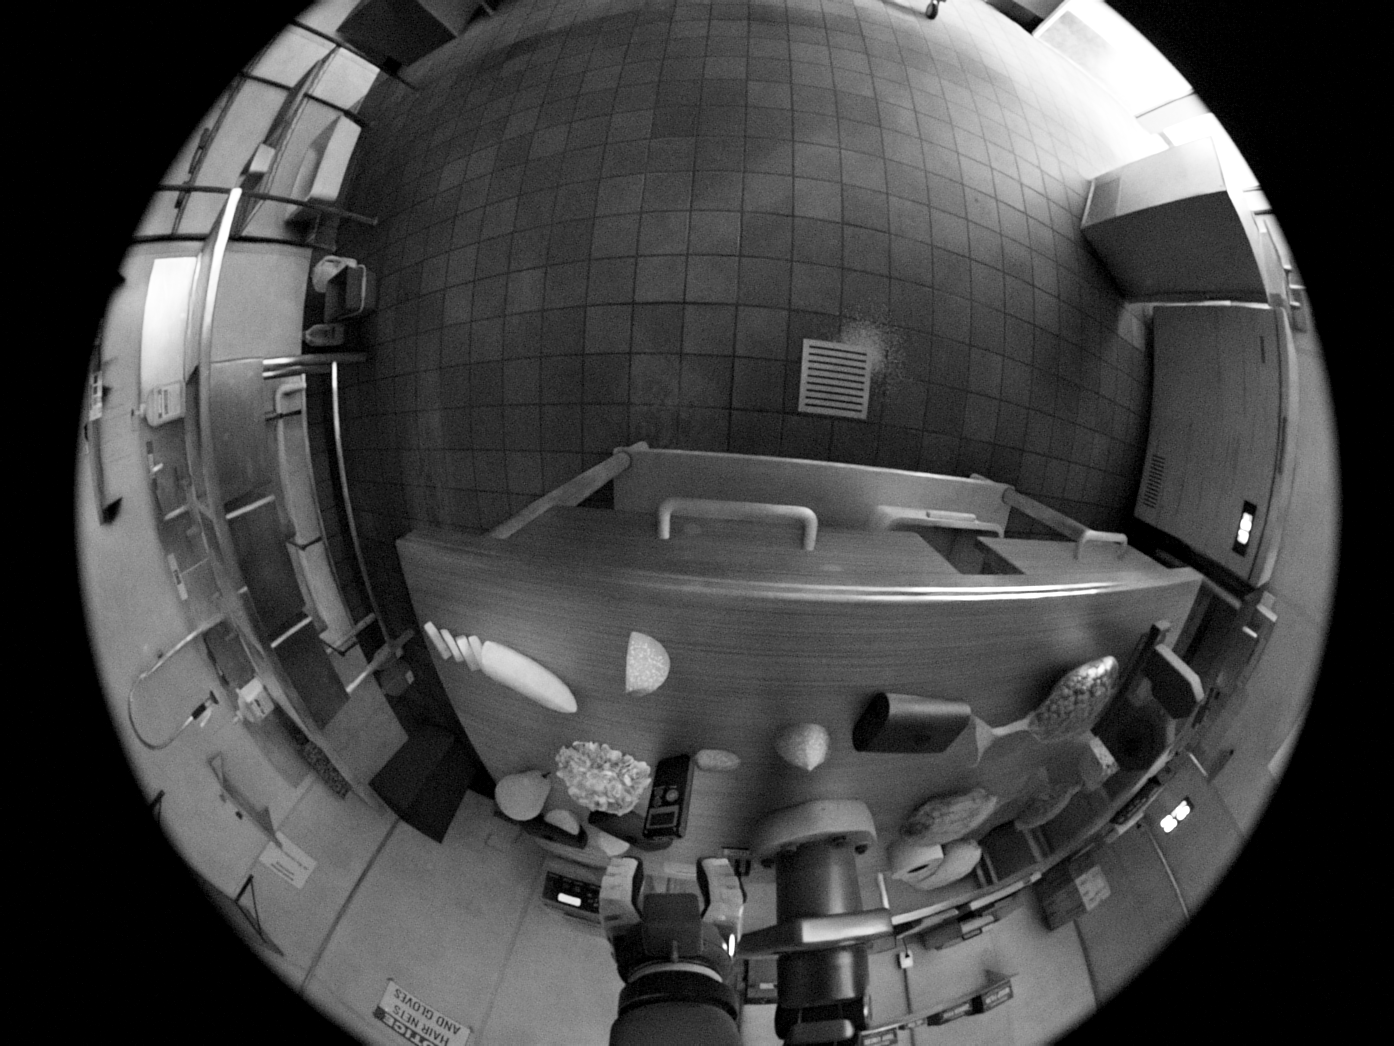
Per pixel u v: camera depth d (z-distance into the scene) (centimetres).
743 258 94.1
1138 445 91.3
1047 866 75.1
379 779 123.0
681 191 87.9
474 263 97.3
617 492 93.7
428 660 159.6
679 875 45.7
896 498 88.2
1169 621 23.2
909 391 101.6
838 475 87.8
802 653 26.4
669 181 86.8
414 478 124.9
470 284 99.9
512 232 93.7
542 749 33.9
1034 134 55.1
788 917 21.7
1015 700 27.4
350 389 114.7
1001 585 25.7
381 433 120.1
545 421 113.8
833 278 93.5
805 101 71.5
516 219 92.0
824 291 95.1
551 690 27.3
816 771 31.3
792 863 28.1
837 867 26.0
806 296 96.1
